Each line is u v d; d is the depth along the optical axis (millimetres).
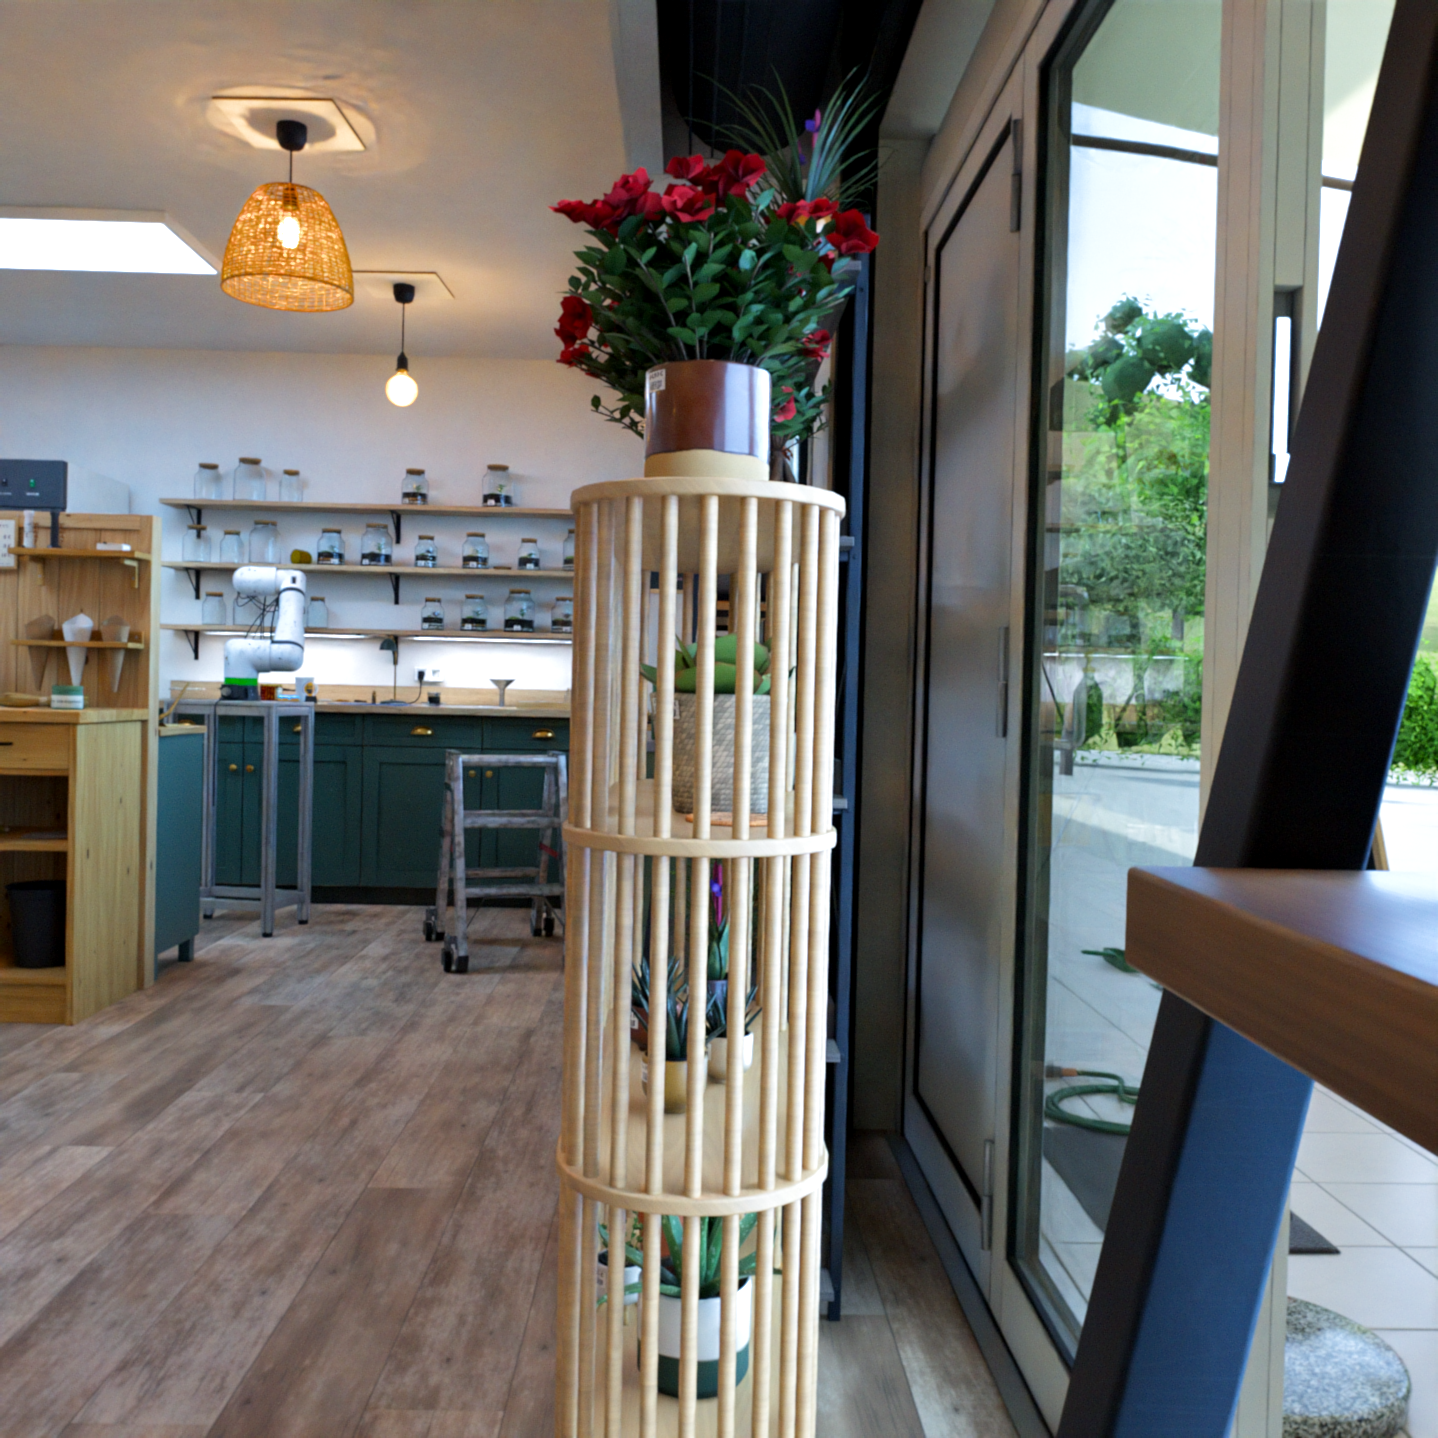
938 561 2931
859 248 1280
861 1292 2294
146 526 4344
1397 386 201
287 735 6096
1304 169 1259
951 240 2869
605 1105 1513
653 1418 1253
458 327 6072
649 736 4081
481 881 6119
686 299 1300
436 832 6119
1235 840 206
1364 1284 2371
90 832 3987
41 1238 2426
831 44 2772
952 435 2807
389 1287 2268
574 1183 1293
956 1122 2598
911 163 3126
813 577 1284
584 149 4024
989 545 2436
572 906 1320
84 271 5218
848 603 2167
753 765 1469
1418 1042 119
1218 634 1334
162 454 6603
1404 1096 121
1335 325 212
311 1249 2411
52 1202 2594
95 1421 1834
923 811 3007
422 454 6633
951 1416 1904
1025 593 2123
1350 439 201
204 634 6622
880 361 3131
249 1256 2375
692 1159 1242
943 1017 2751
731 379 1319
